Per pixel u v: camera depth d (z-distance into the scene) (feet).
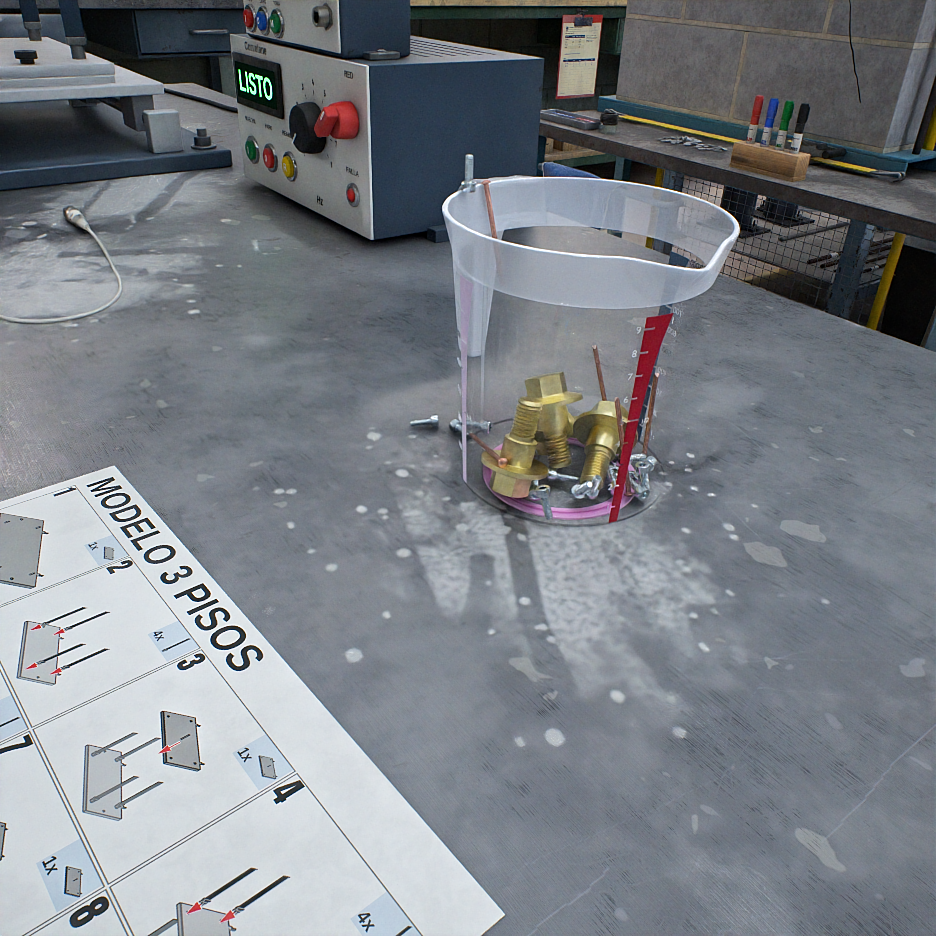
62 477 1.339
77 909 0.744
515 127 2.529
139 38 8.163
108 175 2.987
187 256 2.301
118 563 1.157
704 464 1.448
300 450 1.438
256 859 0.790
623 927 0.750
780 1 5.970
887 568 1.215
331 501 1.309
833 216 9.620
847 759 0.918
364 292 2.111
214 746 0.900
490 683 0.995
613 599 1.134
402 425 1.527
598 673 1.015
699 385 1.718
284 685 0.978
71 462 1.378
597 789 0.873
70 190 2.853
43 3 7.494
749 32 6.232
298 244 2.431
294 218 2.661
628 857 0.808
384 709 0.955
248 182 3.040
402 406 1.591
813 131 6.052
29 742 0.895
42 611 1.069
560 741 0.924
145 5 7.982
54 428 1.471
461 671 1.010
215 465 1.387
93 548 1.183
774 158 5.490
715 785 0.883
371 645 1.042
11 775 0.859
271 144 2.752
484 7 10.407
